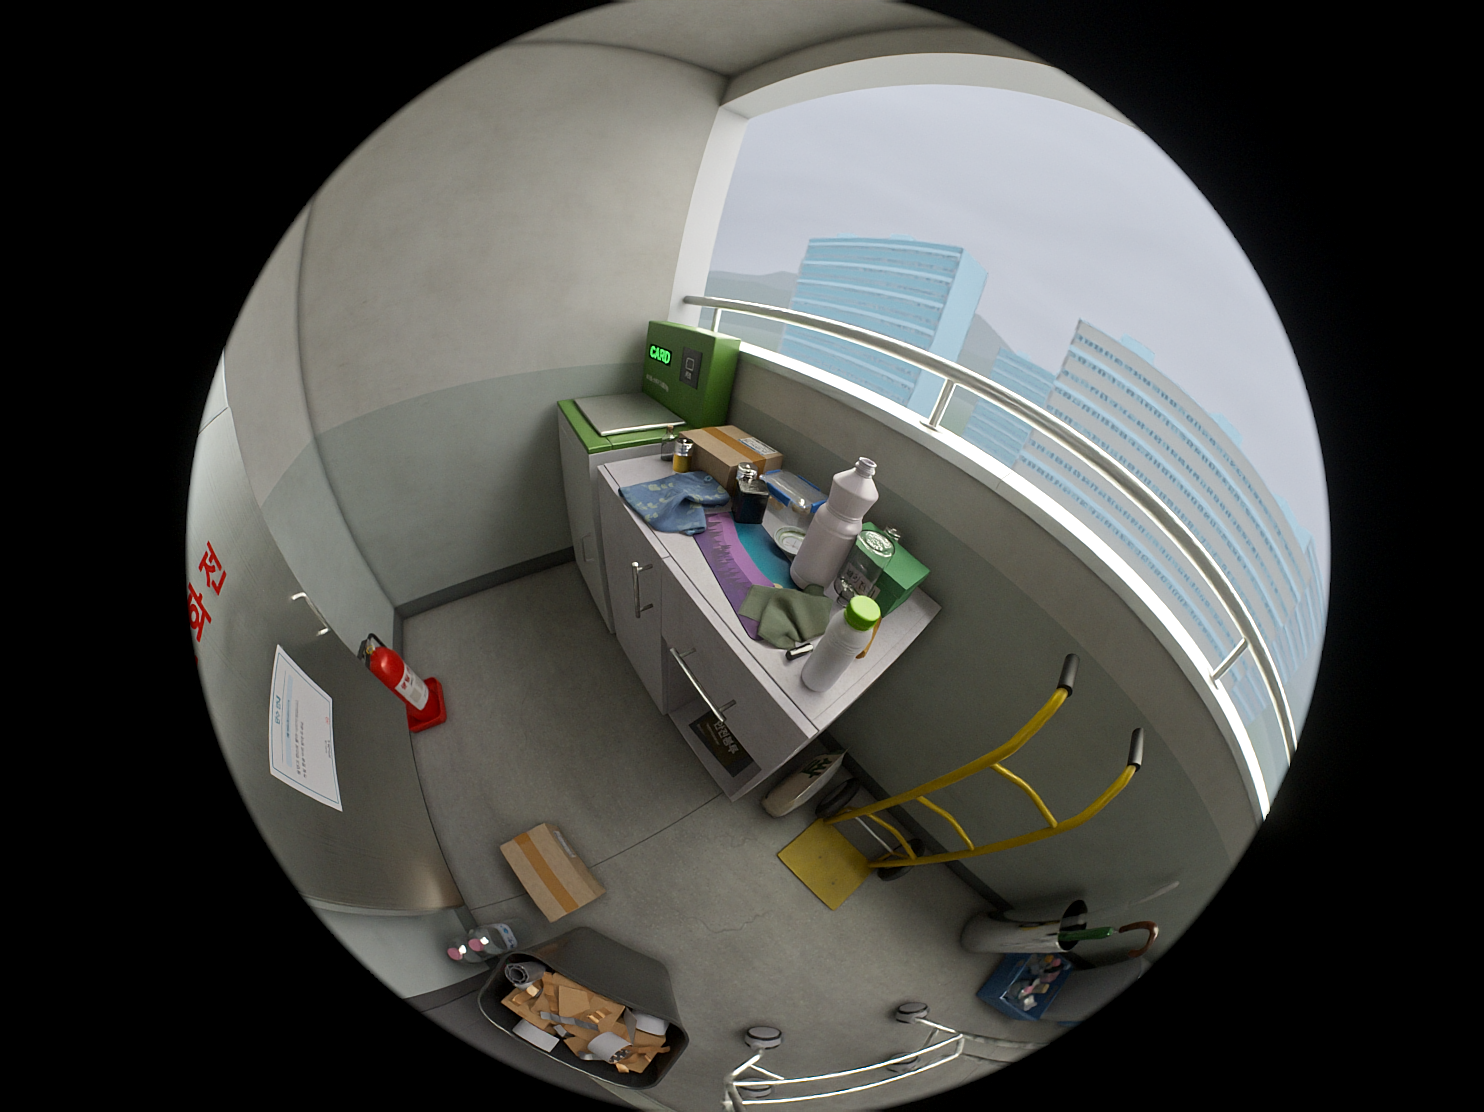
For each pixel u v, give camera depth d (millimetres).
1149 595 352
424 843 316
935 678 735
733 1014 326
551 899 466
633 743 1043
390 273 335
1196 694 212
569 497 1241
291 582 213
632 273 927
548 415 1102
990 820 646
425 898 179
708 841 836
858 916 662
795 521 791
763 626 515
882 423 666
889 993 378
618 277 908
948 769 750
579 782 875
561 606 1400
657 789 938
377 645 718
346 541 631
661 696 1004
